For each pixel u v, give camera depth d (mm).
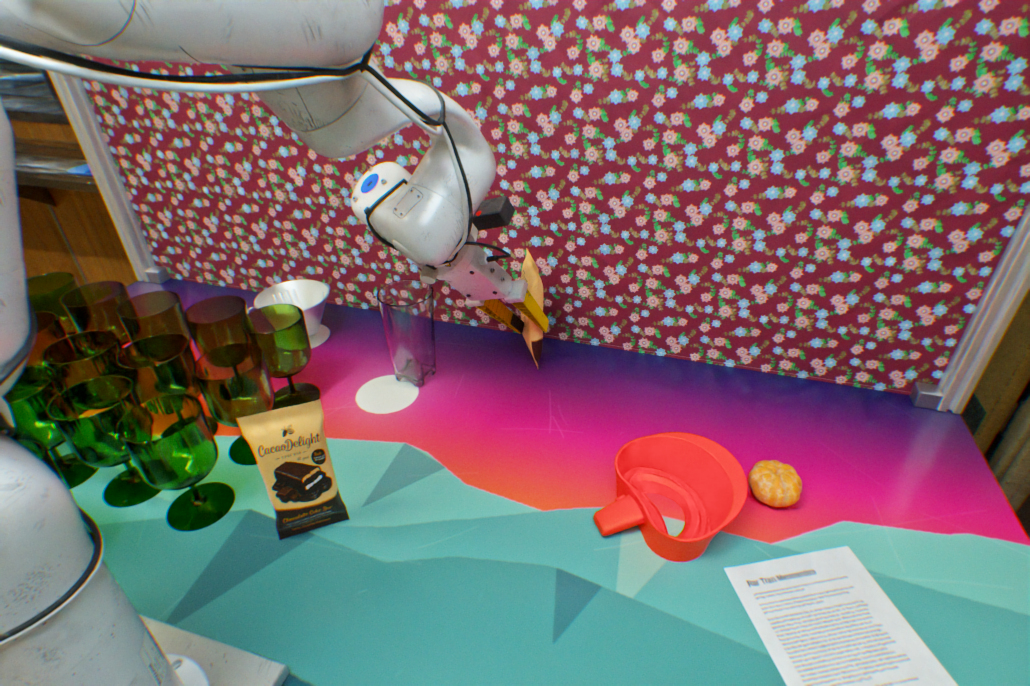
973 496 679
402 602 571
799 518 654
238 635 544
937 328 780
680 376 888
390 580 592
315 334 996
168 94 954
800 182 736
